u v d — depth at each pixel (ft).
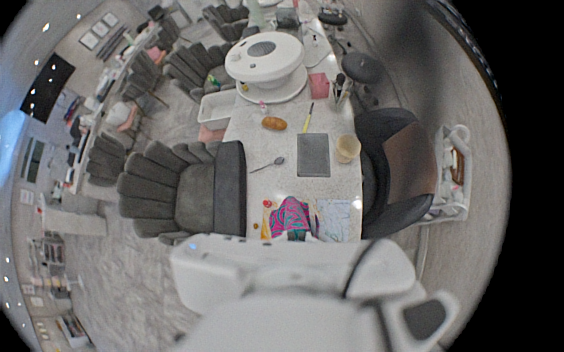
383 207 1.842
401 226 1.237
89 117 5.153
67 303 7.617
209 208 3.167
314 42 2.159
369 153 2.386
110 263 6.198
